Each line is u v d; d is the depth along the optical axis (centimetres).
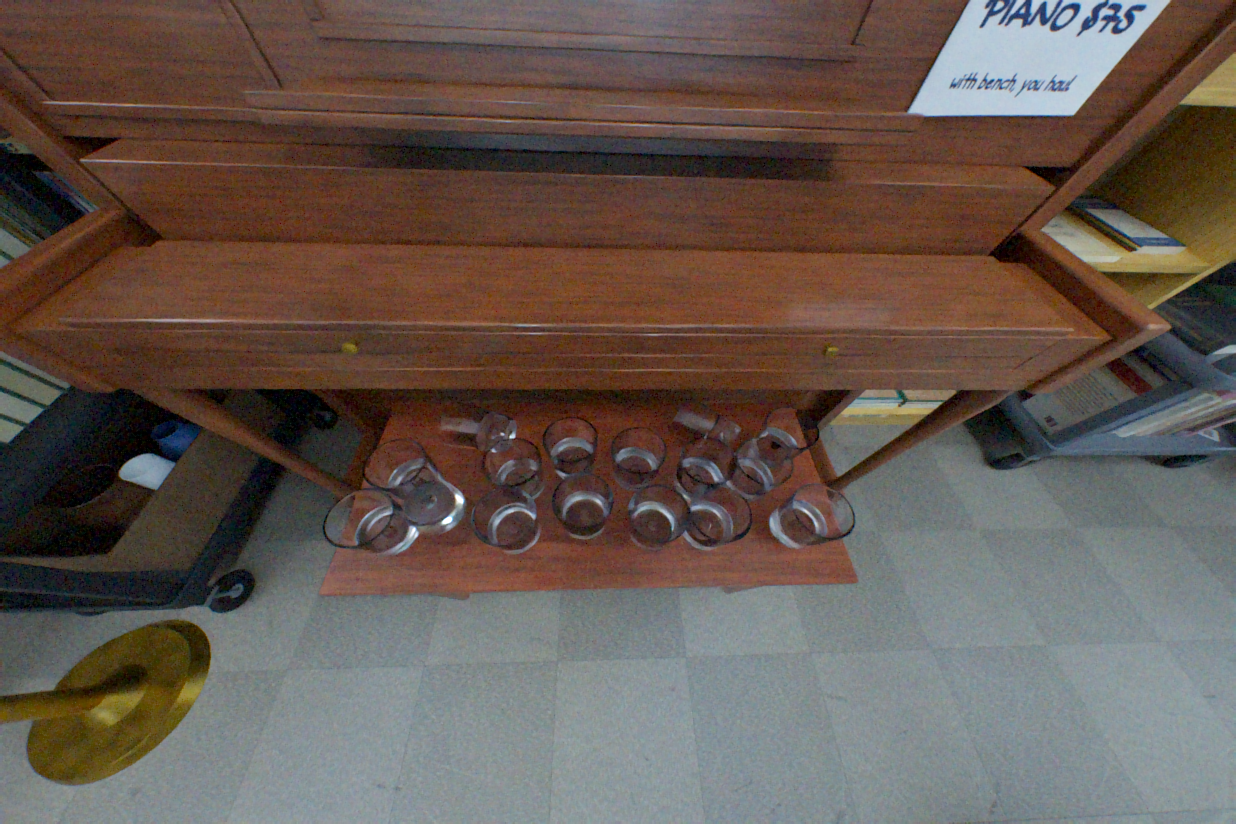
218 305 43.2
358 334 43.9
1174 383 81.5
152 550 72.0
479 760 75.1
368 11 37.9
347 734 76.6
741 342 46.9
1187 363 79.0
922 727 80.7
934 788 75.1
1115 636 92.6
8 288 42.4
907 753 78.1
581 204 48.8
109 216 51.4
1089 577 100.9
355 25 38.4
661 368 51.4
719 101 42.7
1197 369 77.6
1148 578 101.3
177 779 71.9
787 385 55.7
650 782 74.1
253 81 42.4
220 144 46.9
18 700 63.0
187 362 47.8
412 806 70.9
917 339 47.2
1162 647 91.5
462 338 45.0
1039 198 49.7
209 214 48.7
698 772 75.2
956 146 49.9
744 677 84.8
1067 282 53.1
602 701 81.3
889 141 39.5
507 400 104.7
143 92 42.9
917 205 50.1
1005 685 85.8
